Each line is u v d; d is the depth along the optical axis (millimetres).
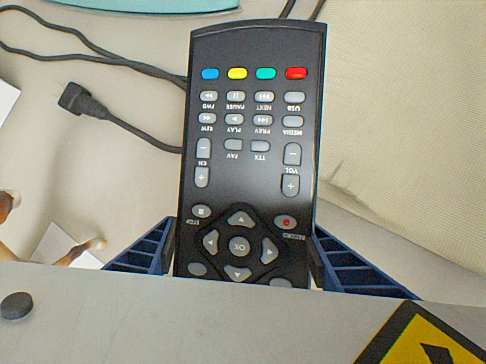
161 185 309
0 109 403
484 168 211
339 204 242
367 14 247
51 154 372
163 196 306
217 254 136
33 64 417
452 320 51
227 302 60
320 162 223
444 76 230
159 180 311
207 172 138
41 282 72
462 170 215
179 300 62
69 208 346
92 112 338
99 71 370
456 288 210
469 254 197
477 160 213
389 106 235
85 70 379
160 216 303
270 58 133
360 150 222
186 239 141
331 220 246
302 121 127
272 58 132
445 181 215
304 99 129
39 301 66
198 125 141
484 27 227
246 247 131
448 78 229
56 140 374
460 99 224
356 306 56
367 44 244
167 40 342
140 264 127
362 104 235
